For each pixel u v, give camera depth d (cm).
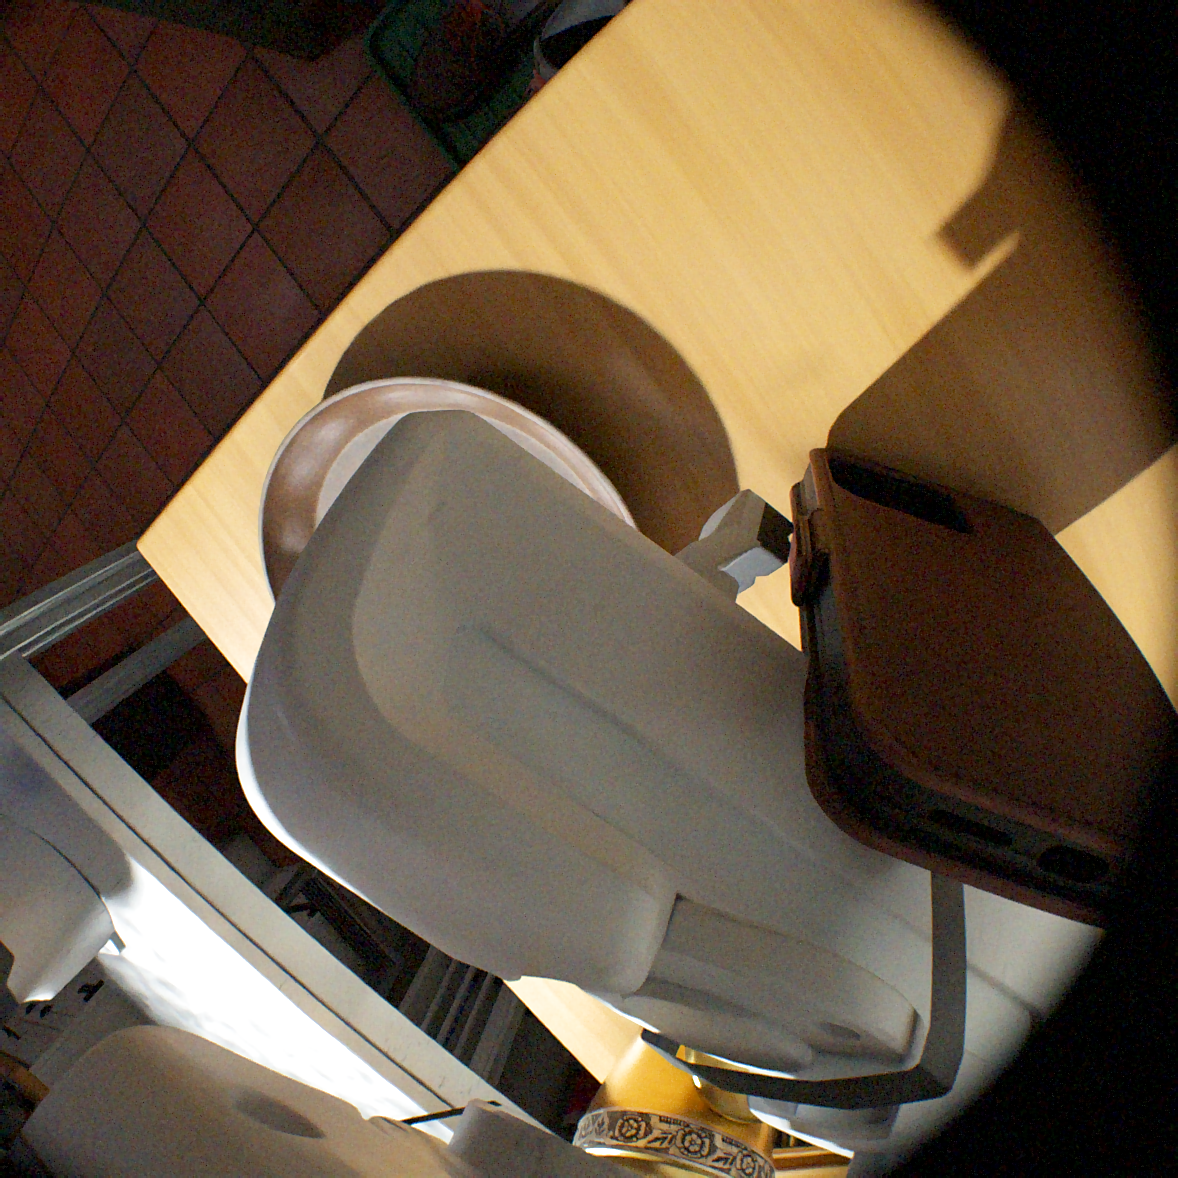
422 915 9.5
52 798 50.4
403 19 86.0
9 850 55.2
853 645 10.3
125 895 53.1
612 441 23.3
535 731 9.4
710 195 18.7
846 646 10.3
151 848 50.2
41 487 170.2
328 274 109.2
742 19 16.2
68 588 58.9
